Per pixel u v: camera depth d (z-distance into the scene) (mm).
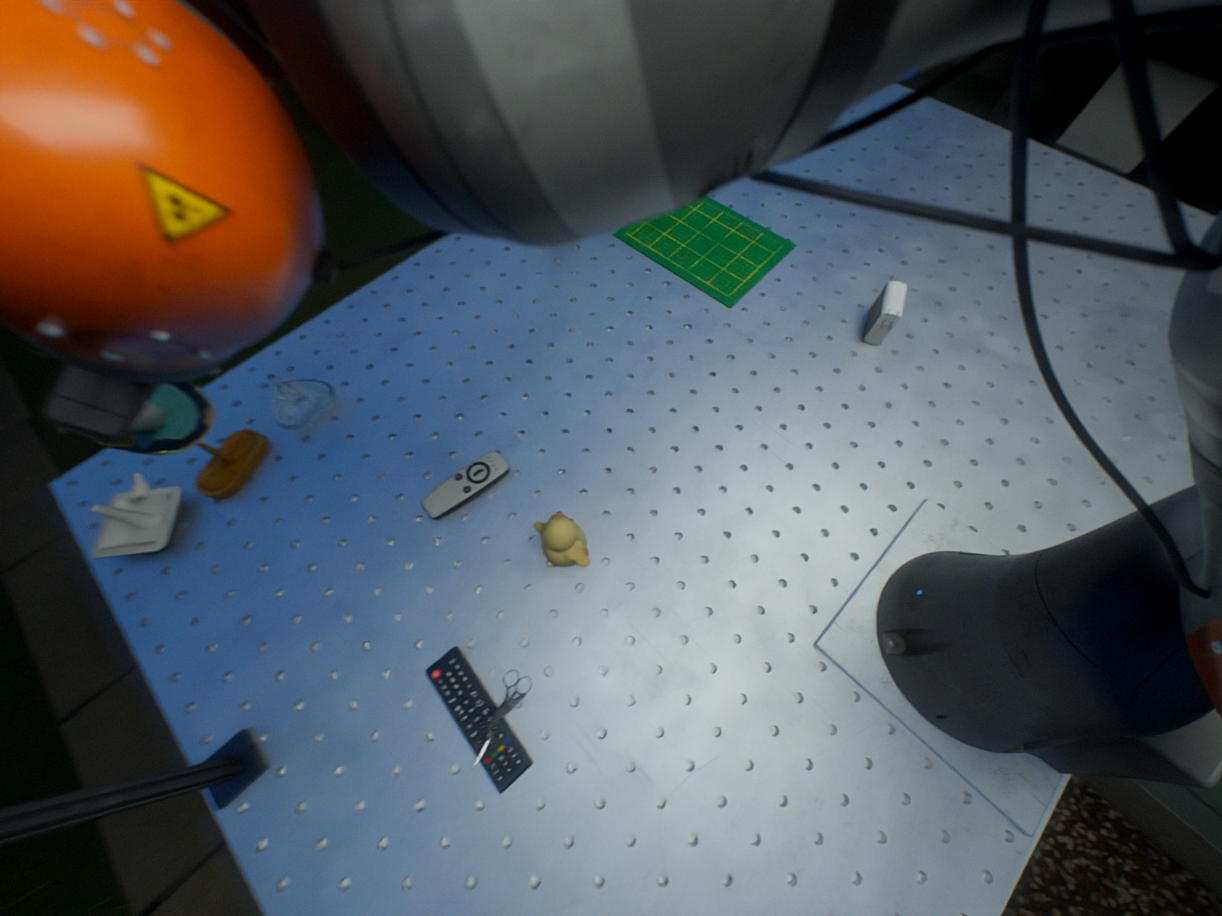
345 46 100
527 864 506
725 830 514
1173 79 1475
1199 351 184
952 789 525
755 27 96
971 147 1011
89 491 708
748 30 96
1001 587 449
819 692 570
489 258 901
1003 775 522
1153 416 721
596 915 487
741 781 533
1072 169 973
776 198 956
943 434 716
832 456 705
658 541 655
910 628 542
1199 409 201
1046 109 1854
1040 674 405
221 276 153
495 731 544
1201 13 142
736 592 623
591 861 506
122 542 662
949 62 2418
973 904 483
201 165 136
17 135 112
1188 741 405
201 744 561
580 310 840
